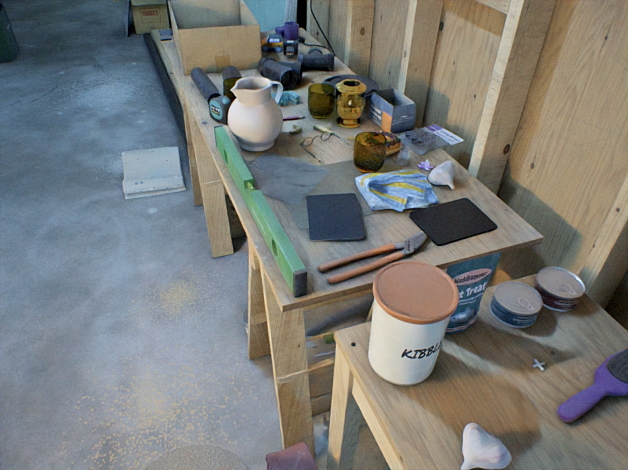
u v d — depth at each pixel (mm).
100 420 1547
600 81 1016
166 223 2313
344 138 1397
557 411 790
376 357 823
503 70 1139
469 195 1194
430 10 1429
